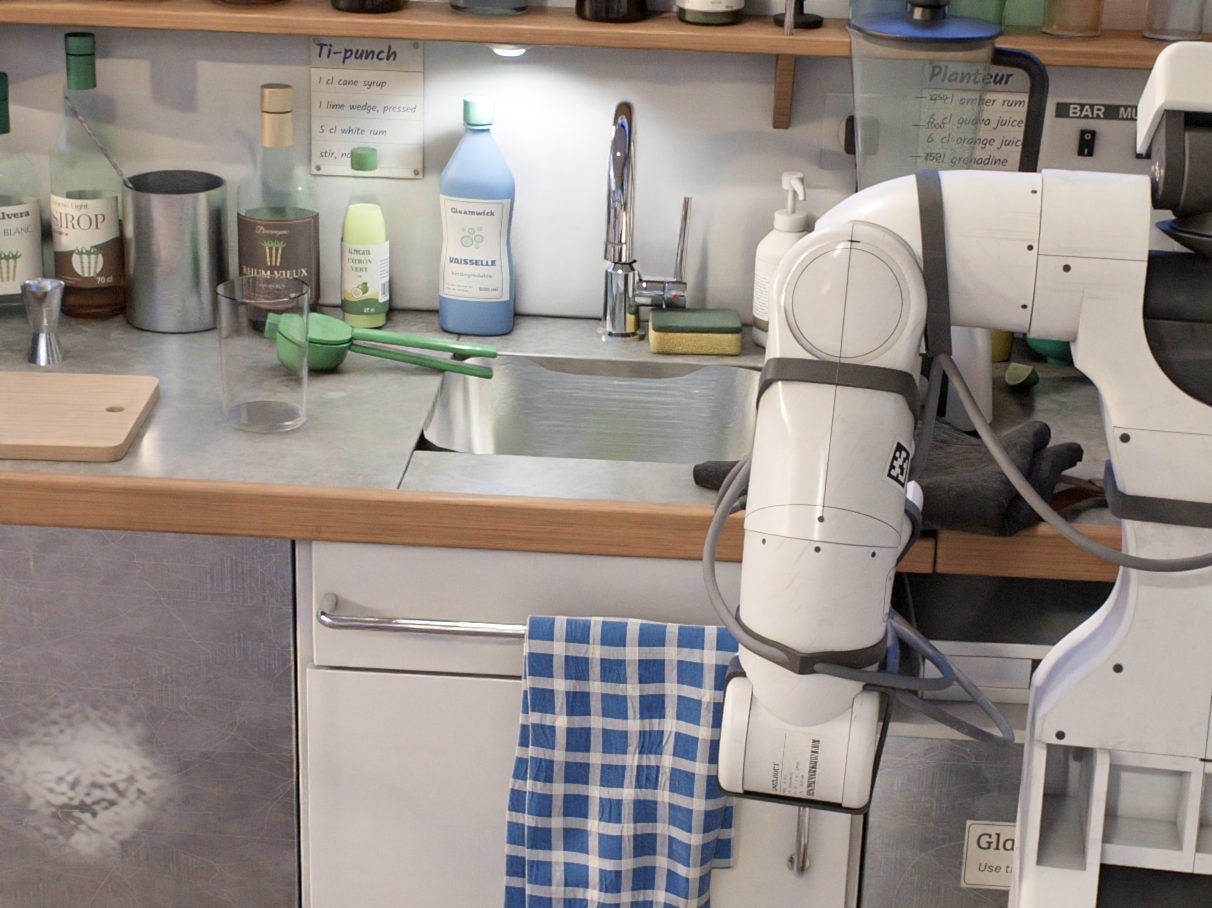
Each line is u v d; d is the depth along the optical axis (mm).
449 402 2376
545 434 2442
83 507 2018
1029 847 1417
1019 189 1368
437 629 1999
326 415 2223
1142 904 1431
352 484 2055
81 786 2163
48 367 2333
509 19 2339
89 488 2011
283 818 2161
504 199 2420
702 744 2003
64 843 2185
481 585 2037
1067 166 2447
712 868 2085
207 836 2173
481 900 2148
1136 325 1351
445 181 2423
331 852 2141
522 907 2087
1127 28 2393
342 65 2455
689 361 2413
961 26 2134
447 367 2355
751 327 2530
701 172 2474
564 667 1997
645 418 2433
